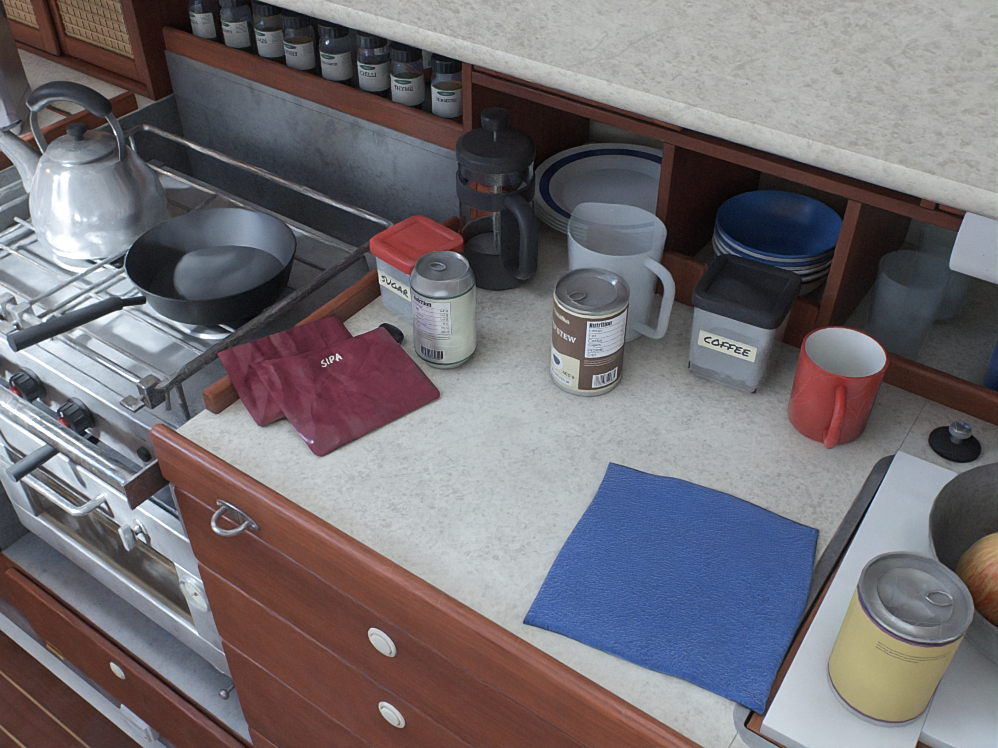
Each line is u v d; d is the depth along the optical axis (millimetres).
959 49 518
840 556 873
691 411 1000
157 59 1512
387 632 868
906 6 519
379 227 1440
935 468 921
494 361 1059
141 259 1195
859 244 1006
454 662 826
